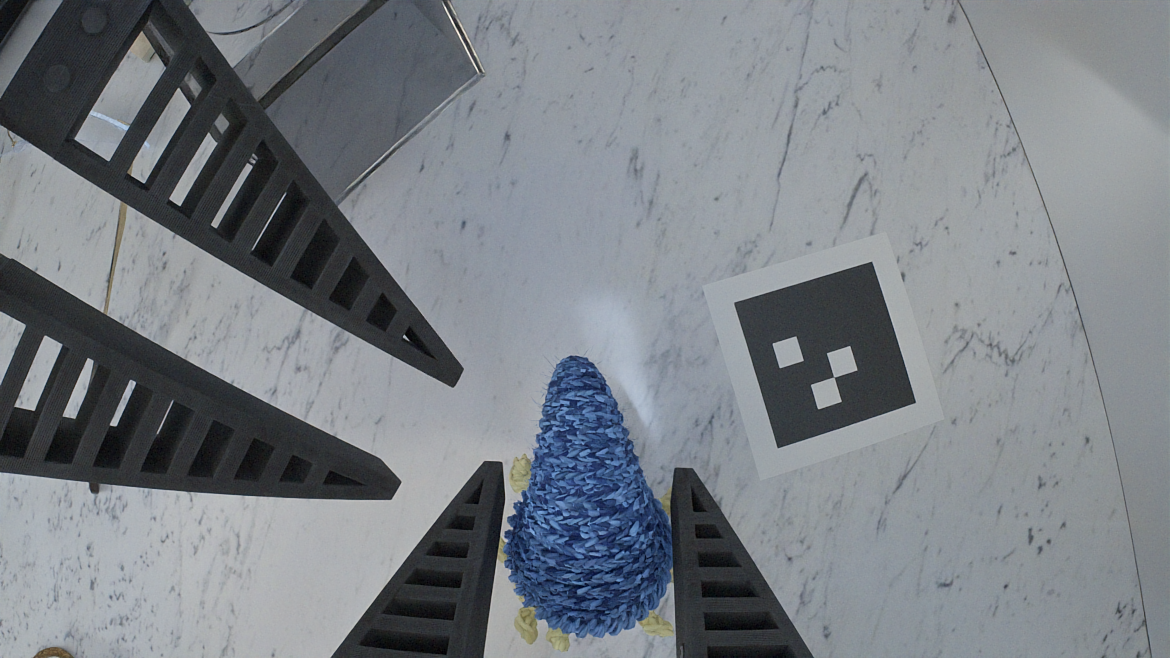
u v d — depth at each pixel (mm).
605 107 263
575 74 265
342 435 255
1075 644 229
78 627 253
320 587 250
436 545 153
